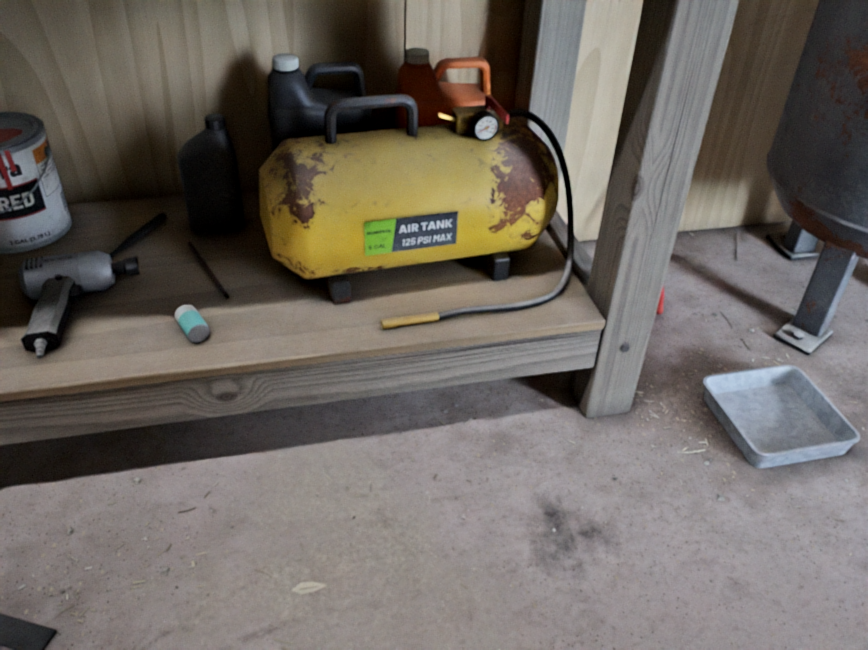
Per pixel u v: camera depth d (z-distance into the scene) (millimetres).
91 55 1378
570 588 1126
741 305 1705
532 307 1285
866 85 1308
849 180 1387
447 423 1383
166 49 1401
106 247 1380
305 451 1316
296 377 1192
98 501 1218
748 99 1751
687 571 1156
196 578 1116
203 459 1294
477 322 1247
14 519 1185
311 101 1379
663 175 1113
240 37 1418
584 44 1580
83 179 1512
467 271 1363
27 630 1037
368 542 1175
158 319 1222
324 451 1318
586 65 1609
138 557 1140
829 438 1383
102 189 1533
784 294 1745
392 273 1349
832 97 1373
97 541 1159
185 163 1333
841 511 1258
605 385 1361
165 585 1105
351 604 1091
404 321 1222
